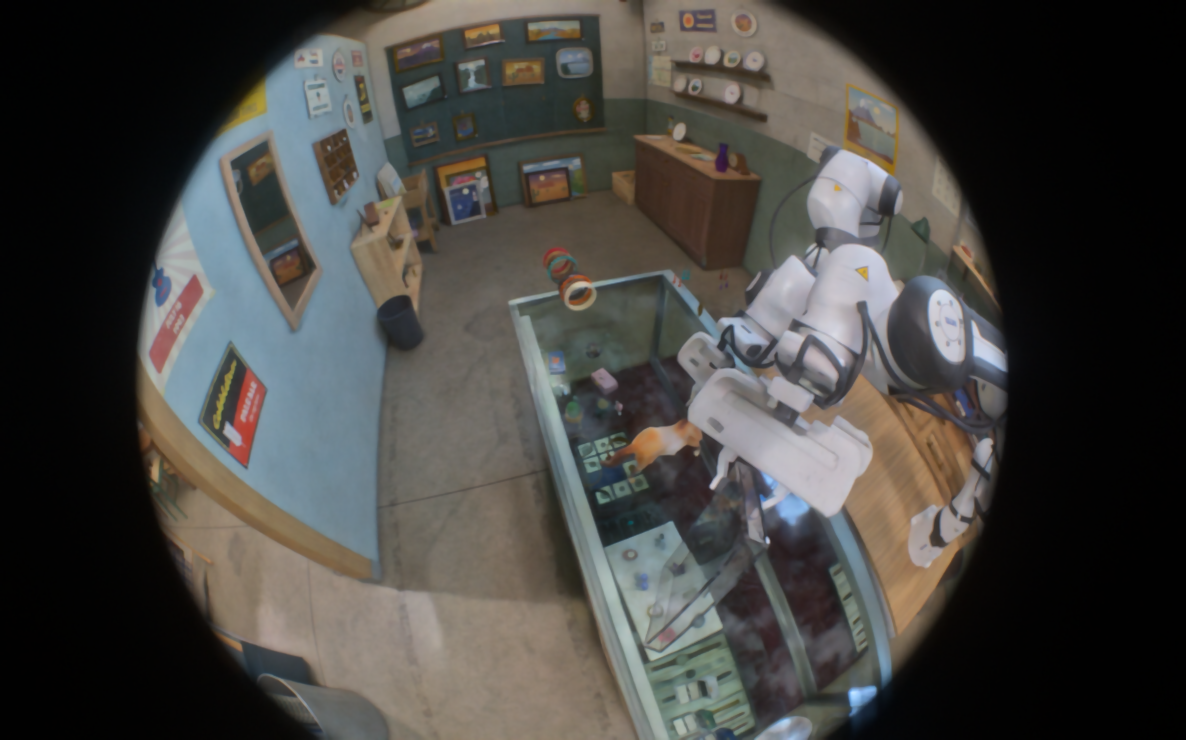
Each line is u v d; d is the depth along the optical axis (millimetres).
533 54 2535
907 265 1211
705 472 1132
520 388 2089
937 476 840
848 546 527
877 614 404
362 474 1587
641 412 1306
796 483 293
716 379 365
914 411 988
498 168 3517
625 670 453
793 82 1341
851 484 258
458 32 2091
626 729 921
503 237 3347
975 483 341
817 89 1194
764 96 1678
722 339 483
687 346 610
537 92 2913
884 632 370
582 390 1389
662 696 683
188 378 532
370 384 1980
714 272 2765
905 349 200
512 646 1204
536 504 1630
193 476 508
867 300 266
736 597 854
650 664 754
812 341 252
